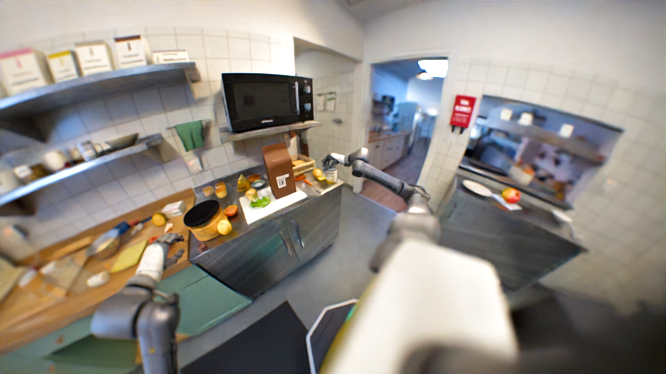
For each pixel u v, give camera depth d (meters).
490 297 0.080
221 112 0.700
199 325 0.479
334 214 1.038
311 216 0.843
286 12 0.625
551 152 1.058
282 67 0.836
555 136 0.386
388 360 0.059
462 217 0.861
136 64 0.224
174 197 0.630
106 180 0.307
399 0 0.670
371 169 0.565
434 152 1.193
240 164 0.937
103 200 0.304
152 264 0.163
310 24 0.780
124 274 0.214
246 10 0.478
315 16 0.762
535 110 1.399
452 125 0.983
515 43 0.371
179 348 0.387
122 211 0.396
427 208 0.303
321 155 2.715
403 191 0.555
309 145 2.880
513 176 0.738
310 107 0.739
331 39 0.967
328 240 1.152
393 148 3.108
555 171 0.935
